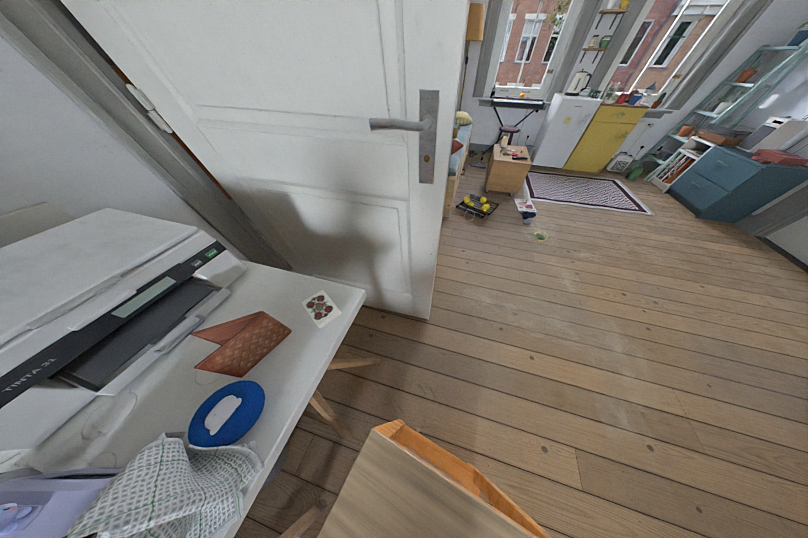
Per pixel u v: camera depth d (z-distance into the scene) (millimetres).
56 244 357
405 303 1105
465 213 2056
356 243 783
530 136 3066
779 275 1525
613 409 920
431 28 300
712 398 956
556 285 1420
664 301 1340
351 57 352
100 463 274
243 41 371
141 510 187
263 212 759
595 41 2165
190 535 233
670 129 2596
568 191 2427
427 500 275
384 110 404
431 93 357
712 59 2101
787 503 730
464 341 1130
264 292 472
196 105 496
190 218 643
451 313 1252
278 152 535
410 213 592
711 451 825
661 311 1286
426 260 754
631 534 678
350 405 917
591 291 1388
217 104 476
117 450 283
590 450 822
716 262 1613
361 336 1141
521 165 2006
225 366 312
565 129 2515
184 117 518
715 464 798
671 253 1680
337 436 842
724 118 2303
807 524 697
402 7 291
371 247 780
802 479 773
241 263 496
